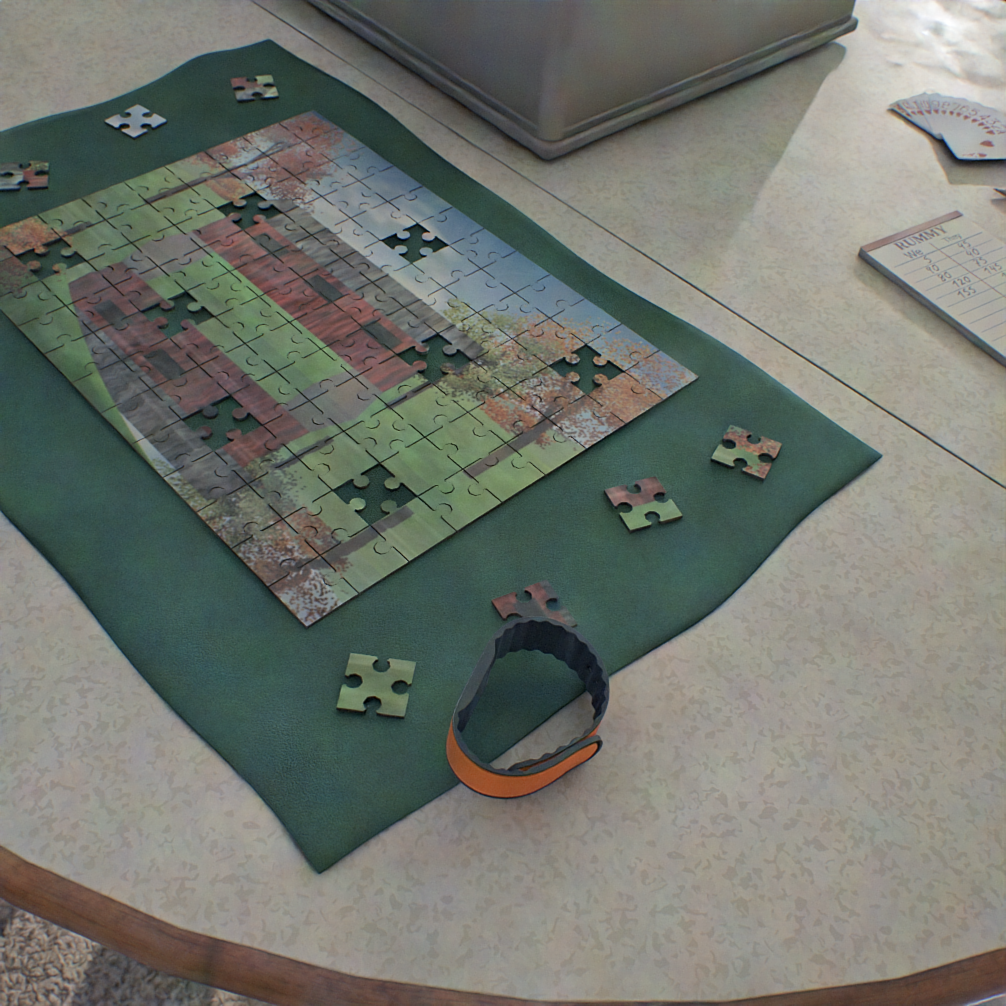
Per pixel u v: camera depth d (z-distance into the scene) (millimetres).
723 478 618
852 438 644
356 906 455
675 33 816
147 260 710
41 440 609
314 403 635
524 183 796
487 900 459
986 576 585
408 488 599
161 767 490
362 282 708
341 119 834
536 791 491
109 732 499
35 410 623
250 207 758
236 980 440
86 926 451
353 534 576
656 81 832
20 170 766
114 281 695
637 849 477
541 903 460
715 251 756
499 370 661
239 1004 1155
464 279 715
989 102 906
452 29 821
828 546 592
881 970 449
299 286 702
